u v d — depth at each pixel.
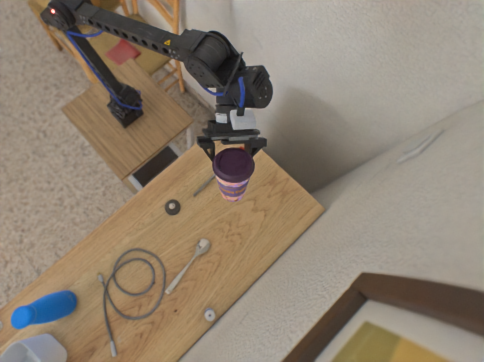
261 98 0.564
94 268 0.965
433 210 0.430
